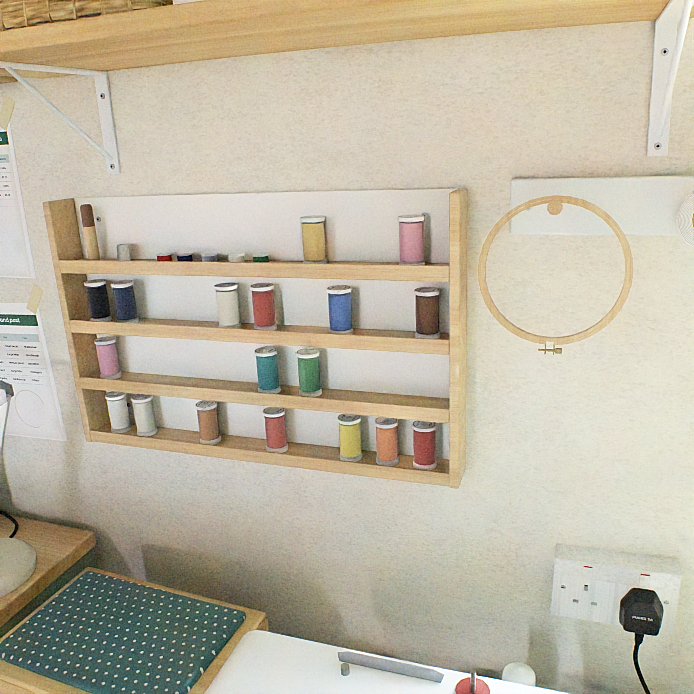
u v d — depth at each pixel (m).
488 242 0.699
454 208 0.695
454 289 0.722
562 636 0.876
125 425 0.969
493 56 0.687
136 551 1.091
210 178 0.837
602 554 0.808
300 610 1.013
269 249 0.834
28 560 0.972
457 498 0.863
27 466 1.115
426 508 0.883
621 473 0.781
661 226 0.669
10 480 1.141
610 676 0.871
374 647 0.988
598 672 0.876
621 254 0.707
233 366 0.906
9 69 0.699
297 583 0.998
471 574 0.892
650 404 0.745
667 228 0.668
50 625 0.842
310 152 0.784
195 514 1.022
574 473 0.800
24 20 0.620
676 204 0.658
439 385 0.816
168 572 1.082
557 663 0.892
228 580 1.043
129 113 0.846
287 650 0.650
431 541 0.897
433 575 0.913
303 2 0.520
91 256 0.892
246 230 0.837
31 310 1.002
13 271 0.991
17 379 1.058
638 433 0.760
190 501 1.017
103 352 0.928
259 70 0.773
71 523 1.123
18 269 0.986
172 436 0.948
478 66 0.695
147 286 0.912
